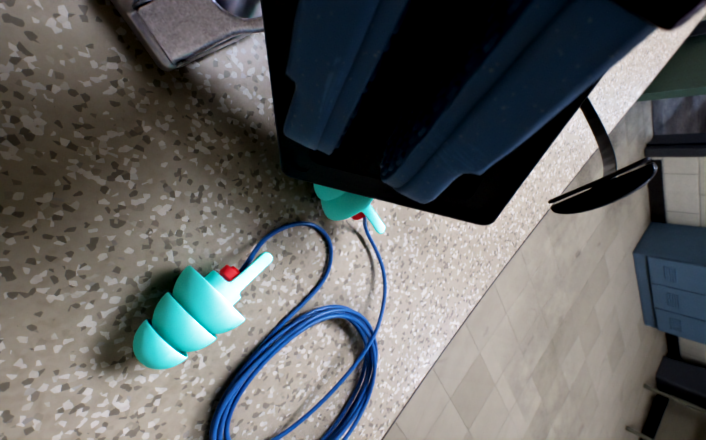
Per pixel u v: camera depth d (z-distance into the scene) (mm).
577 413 3039
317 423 203
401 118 88
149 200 139
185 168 145
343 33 51
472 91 53
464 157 61
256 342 174
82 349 134
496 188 123
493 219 135
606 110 374
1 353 122
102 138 129
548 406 2702
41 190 122
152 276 143
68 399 134
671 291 3335
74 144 125
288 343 185
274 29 99
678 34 456
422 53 94
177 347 129
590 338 3031
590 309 2963
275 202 170
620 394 3616
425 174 67
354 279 206
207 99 147
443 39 90
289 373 188
